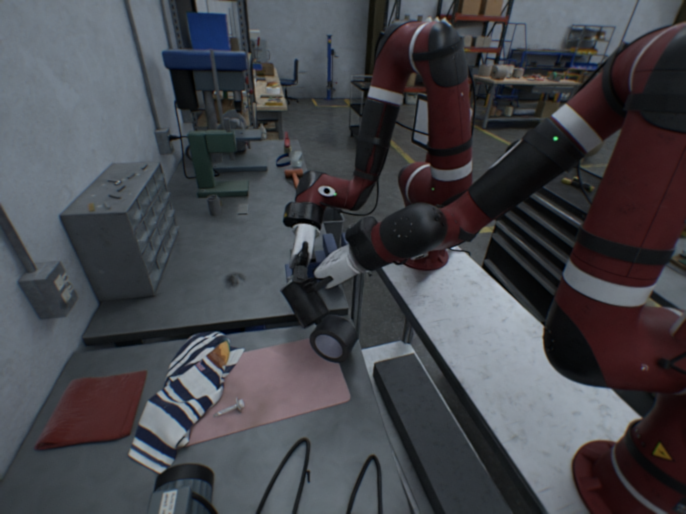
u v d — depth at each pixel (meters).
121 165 1.218
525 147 0.610
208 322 1.021
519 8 8.646
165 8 2.107
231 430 0.756
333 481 0.683
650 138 0.407
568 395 0.851
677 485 0.542
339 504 0.651
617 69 0.506
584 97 0.554
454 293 1.157
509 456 0.726
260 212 1.607
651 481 0.570
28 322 0.777
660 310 0.549
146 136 1.611
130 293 1.081
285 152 2.304
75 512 0.623
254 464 0.703
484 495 1.252
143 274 1.055
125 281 1.055
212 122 1.917
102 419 0.759
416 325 1.063
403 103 8.655
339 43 8.254
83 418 0.760
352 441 0.749
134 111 1.490
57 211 0.911
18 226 0.769
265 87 4.456
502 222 2.169
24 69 0.828
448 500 1.234
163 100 1.919
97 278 1.031
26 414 0.750
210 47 2.460
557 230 1.721
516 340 0.994
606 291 0.476
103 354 0.910
